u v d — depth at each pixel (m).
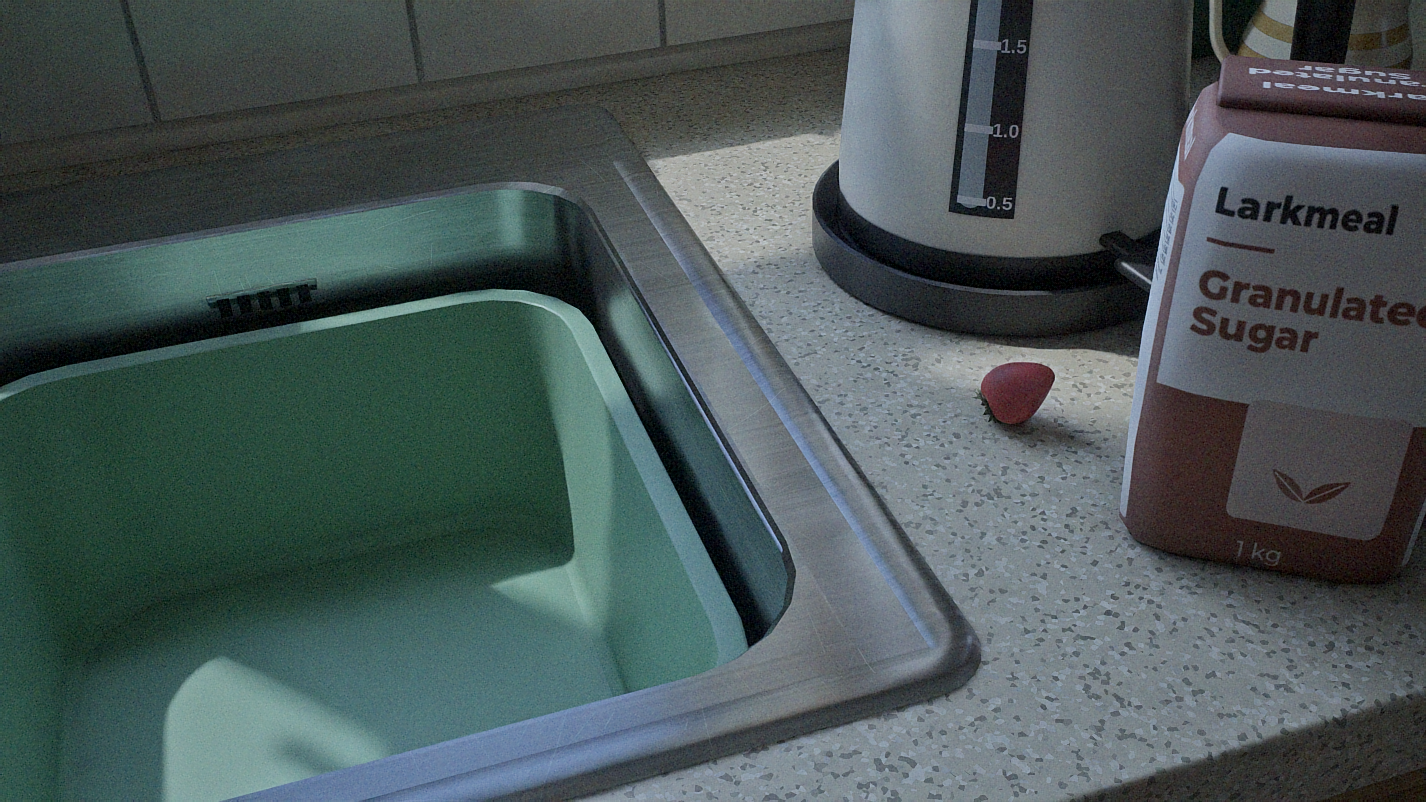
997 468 0.521
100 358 0.714
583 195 0.719
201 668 0.698
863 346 0.594
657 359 0.613
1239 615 0.452
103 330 0.707
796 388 0.562
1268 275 0.408
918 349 0.591
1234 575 0.468
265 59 0.793
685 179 0.736
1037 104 0.553
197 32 0.773
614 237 0.679
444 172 0.748
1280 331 0.416
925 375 0.574
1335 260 0.399
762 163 0.749
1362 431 0.425
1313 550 0.455
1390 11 0.699
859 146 0.612
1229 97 0.412
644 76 0.858
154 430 0.707
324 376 0.723
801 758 0.409
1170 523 0.468
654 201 0.707
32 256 0.684
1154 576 0.469
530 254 0.755
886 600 0.460
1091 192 0.572
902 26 0.567
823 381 0.573
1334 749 0.421
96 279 0.694
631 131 0.790
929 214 0.589
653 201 0.707
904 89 0.576
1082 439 0.534
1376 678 0.427
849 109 0.620
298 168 0.759
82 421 0.694
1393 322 0.403
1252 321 0.418
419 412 0.748
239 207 0.721
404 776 0.406
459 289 0.757
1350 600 0.456
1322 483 0.440
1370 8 0.694
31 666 0.649
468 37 0.822
